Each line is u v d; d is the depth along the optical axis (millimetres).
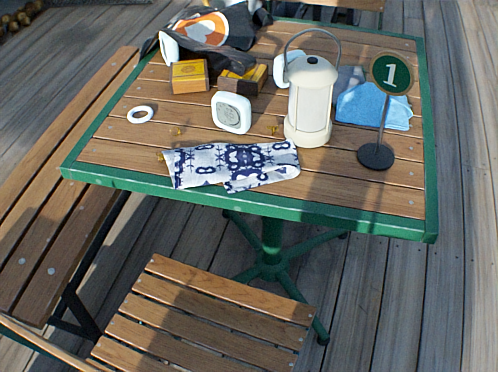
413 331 1363
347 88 990
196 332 904
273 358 860
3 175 1916
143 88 1024
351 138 883
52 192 1215
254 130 906
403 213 748
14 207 1162
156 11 3018
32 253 1054
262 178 811
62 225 1132
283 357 861
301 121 830
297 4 2345
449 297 1440
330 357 1321
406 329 1370
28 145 2056
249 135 902
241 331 907
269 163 822
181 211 1747
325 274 1534
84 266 1423
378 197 775
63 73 2500
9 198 1186
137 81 1046
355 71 1032
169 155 831
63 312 1319
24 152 2021
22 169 1268
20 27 3030
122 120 943
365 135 889
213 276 999
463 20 2921
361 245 1612
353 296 1468
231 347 880
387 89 731
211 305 948
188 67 1013
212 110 885
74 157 866
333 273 1535
